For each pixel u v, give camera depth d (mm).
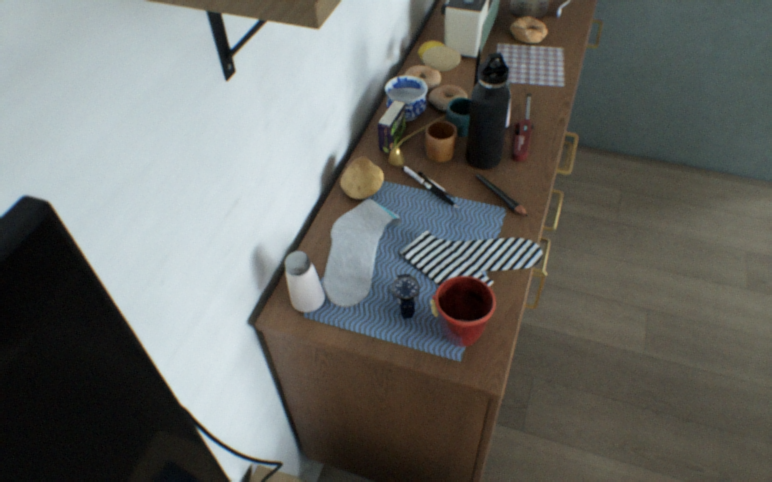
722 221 2224
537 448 1682
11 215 407
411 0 1489
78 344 476
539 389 1799
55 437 475
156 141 676
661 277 2062
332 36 1077
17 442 438
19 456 443
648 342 1897
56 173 550
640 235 2186
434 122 1239
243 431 1107
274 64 896
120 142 621
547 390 1796
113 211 635
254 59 838
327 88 1110
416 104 1298
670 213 2255
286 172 1024
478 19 1406
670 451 1670
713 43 2037
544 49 1515
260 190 948
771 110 2142
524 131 1281
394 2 1366
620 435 1703
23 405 435
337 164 1255
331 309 1013
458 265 1063
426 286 1041
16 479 446
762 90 2100
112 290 663
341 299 1021
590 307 1986
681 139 2341
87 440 514
